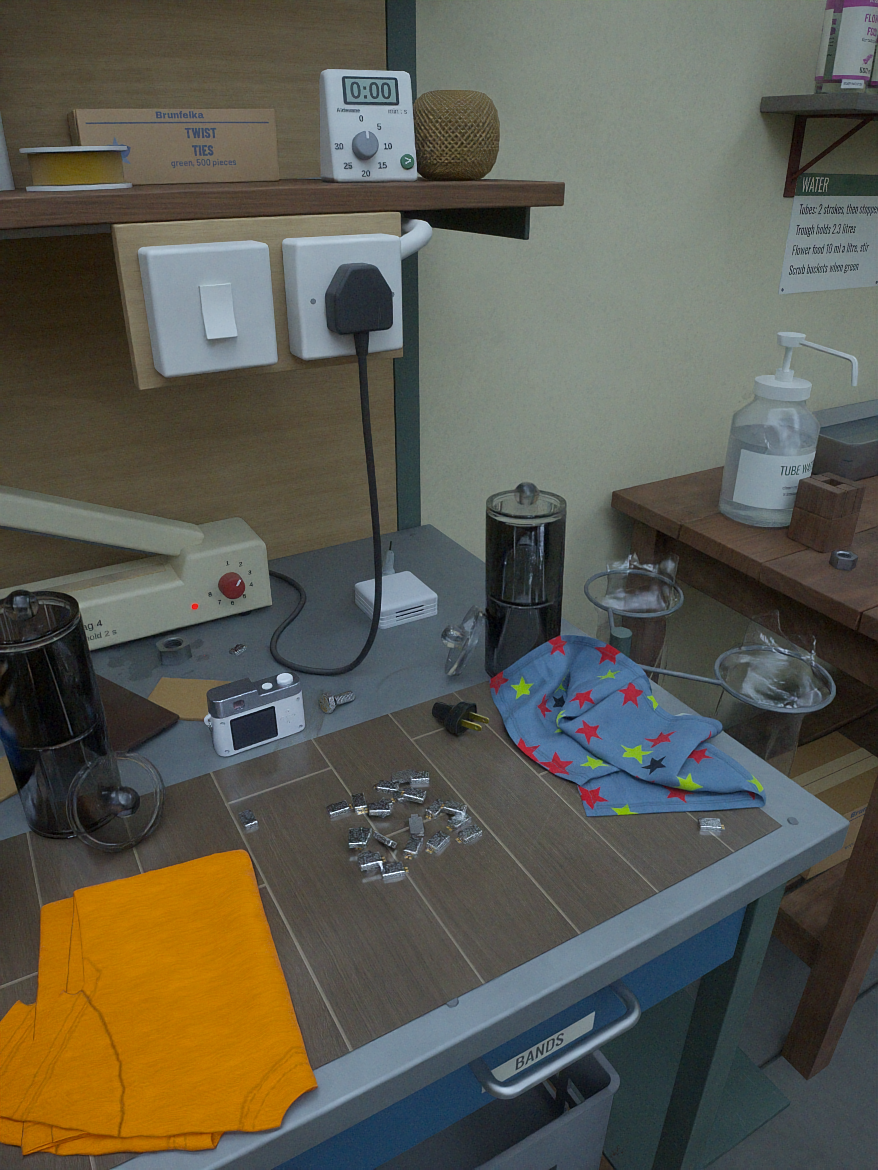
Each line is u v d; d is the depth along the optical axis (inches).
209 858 22.57
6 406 31.88
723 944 26.60
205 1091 16.90
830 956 46.80
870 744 64.23
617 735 27.41
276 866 22.92
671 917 21.38
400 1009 19.01
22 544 34.32
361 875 22.65
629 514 52.06
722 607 65.66
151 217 22.29
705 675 68.38
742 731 65.86
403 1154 39.23
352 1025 18.64
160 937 20.35
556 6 38.94
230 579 33.53
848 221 54.96
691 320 51.57
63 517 30.64
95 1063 17.38
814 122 49.97
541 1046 23.23
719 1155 46.54
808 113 47.16
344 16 32.08
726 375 55.14
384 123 26.37
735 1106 49.05
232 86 31.18
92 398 33.37
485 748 27.53
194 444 36.30
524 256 43.78
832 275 56.33
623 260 47.09
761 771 26.49
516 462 49.24
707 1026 29.99
